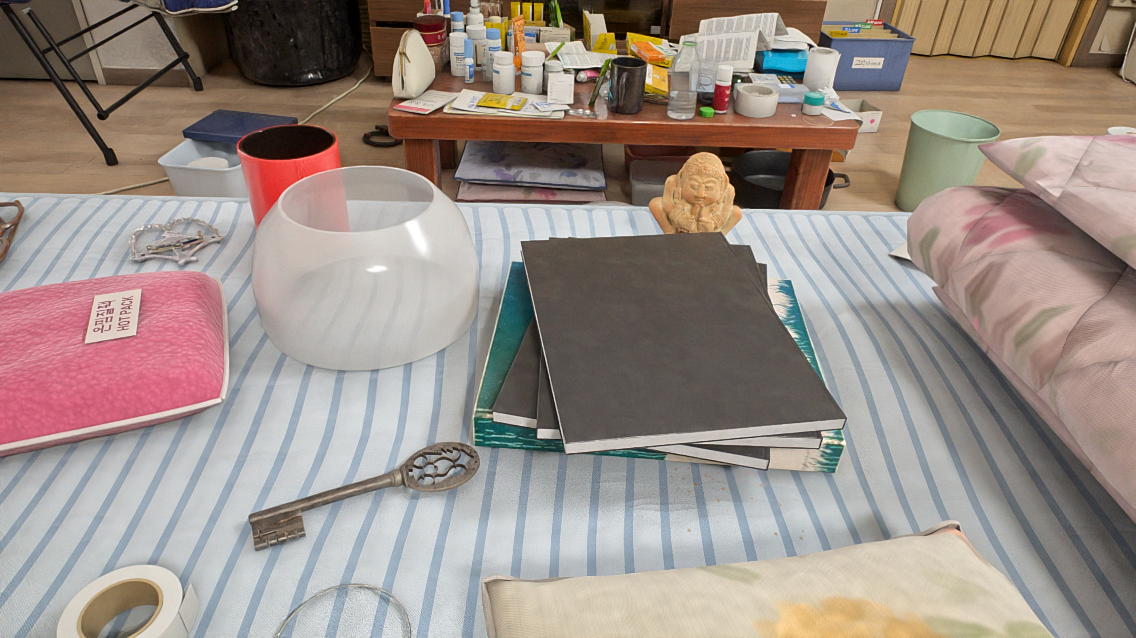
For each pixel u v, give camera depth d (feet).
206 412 1.656
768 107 5.452
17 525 1.392
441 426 1.654
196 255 2.207
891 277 2.266
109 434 1.571
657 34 9.025
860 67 9.402
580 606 1.032
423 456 1.540
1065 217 1.705
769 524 1.461
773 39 6.082
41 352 1.578
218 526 1.405
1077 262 1.537
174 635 1.180
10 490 1.459
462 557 1.370
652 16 8.936
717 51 6.013
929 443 1.665
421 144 5.595
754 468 1.448
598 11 8.867
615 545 1.406
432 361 1.842
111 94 8.400
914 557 1.107
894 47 9.300
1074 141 1.728
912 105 9.197
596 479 1.544
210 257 2.204
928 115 6.653
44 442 1.510
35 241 2.237
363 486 1.460
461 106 5.343
